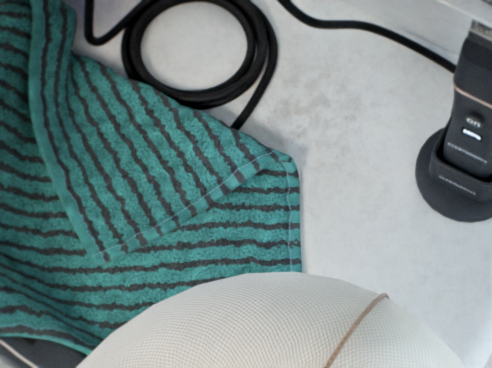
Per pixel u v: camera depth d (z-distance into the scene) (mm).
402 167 925
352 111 939
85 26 879
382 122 936
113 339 451
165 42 956
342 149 929
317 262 903
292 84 945
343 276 899
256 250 898
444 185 906
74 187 902
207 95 929
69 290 890
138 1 967
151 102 920
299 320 427
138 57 940
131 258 899
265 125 935
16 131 904
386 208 915
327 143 931
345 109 939
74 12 921
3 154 894
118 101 927
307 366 413
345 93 943
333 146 930
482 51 765
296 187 915
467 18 901
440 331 887
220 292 448
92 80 936
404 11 935
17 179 904
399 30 960
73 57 941
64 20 911
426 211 914
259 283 452
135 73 942
